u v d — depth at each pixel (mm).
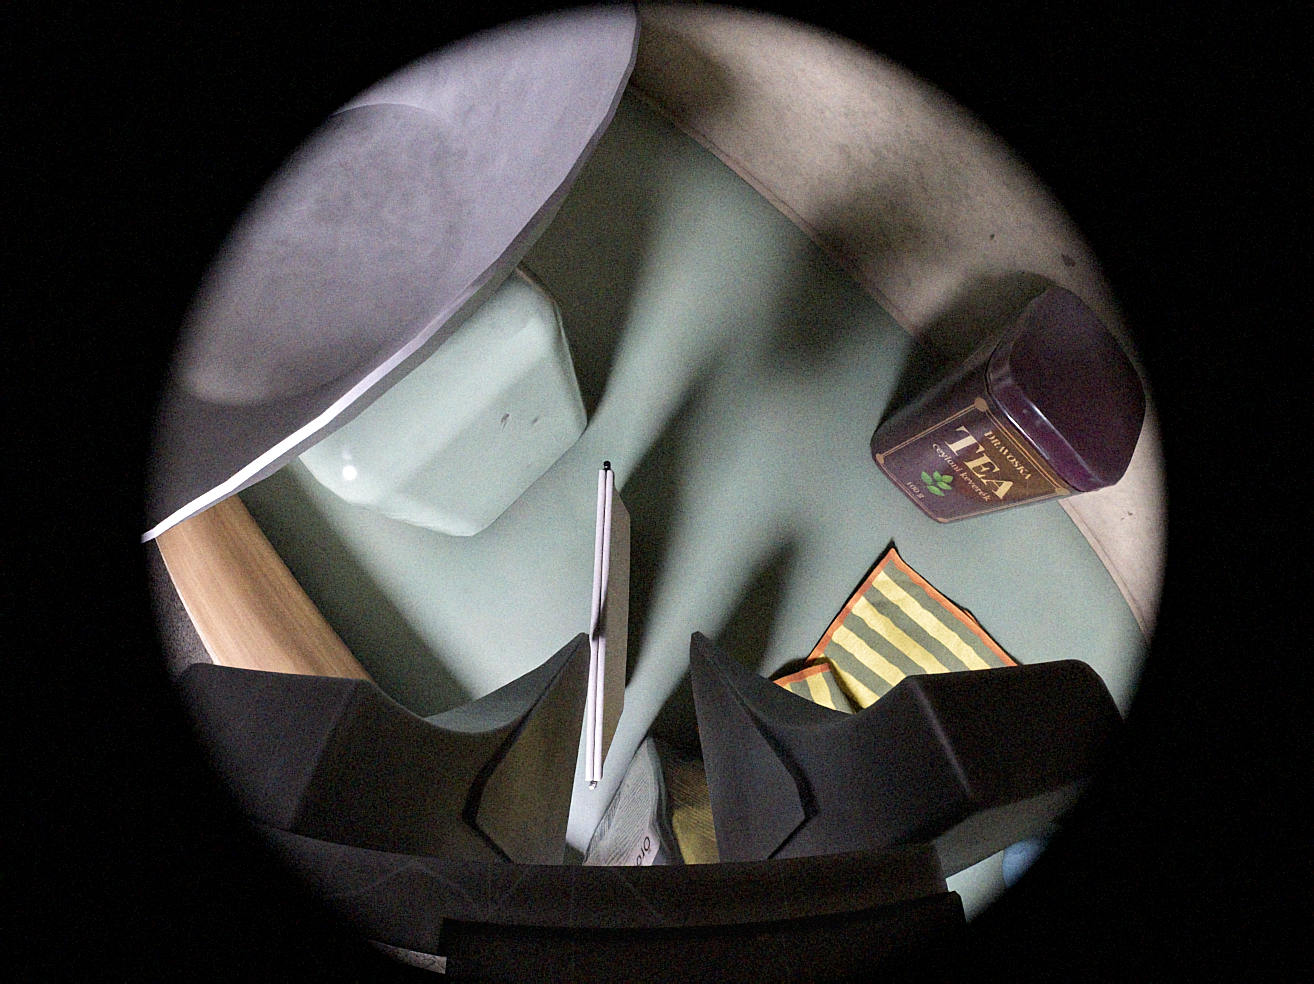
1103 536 280
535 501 268
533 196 83
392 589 256
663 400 283
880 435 273
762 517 274
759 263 303
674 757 222
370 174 122
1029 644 270
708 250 302
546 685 89
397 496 152
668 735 251
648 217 304
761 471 279
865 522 277
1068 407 165
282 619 207
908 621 267
